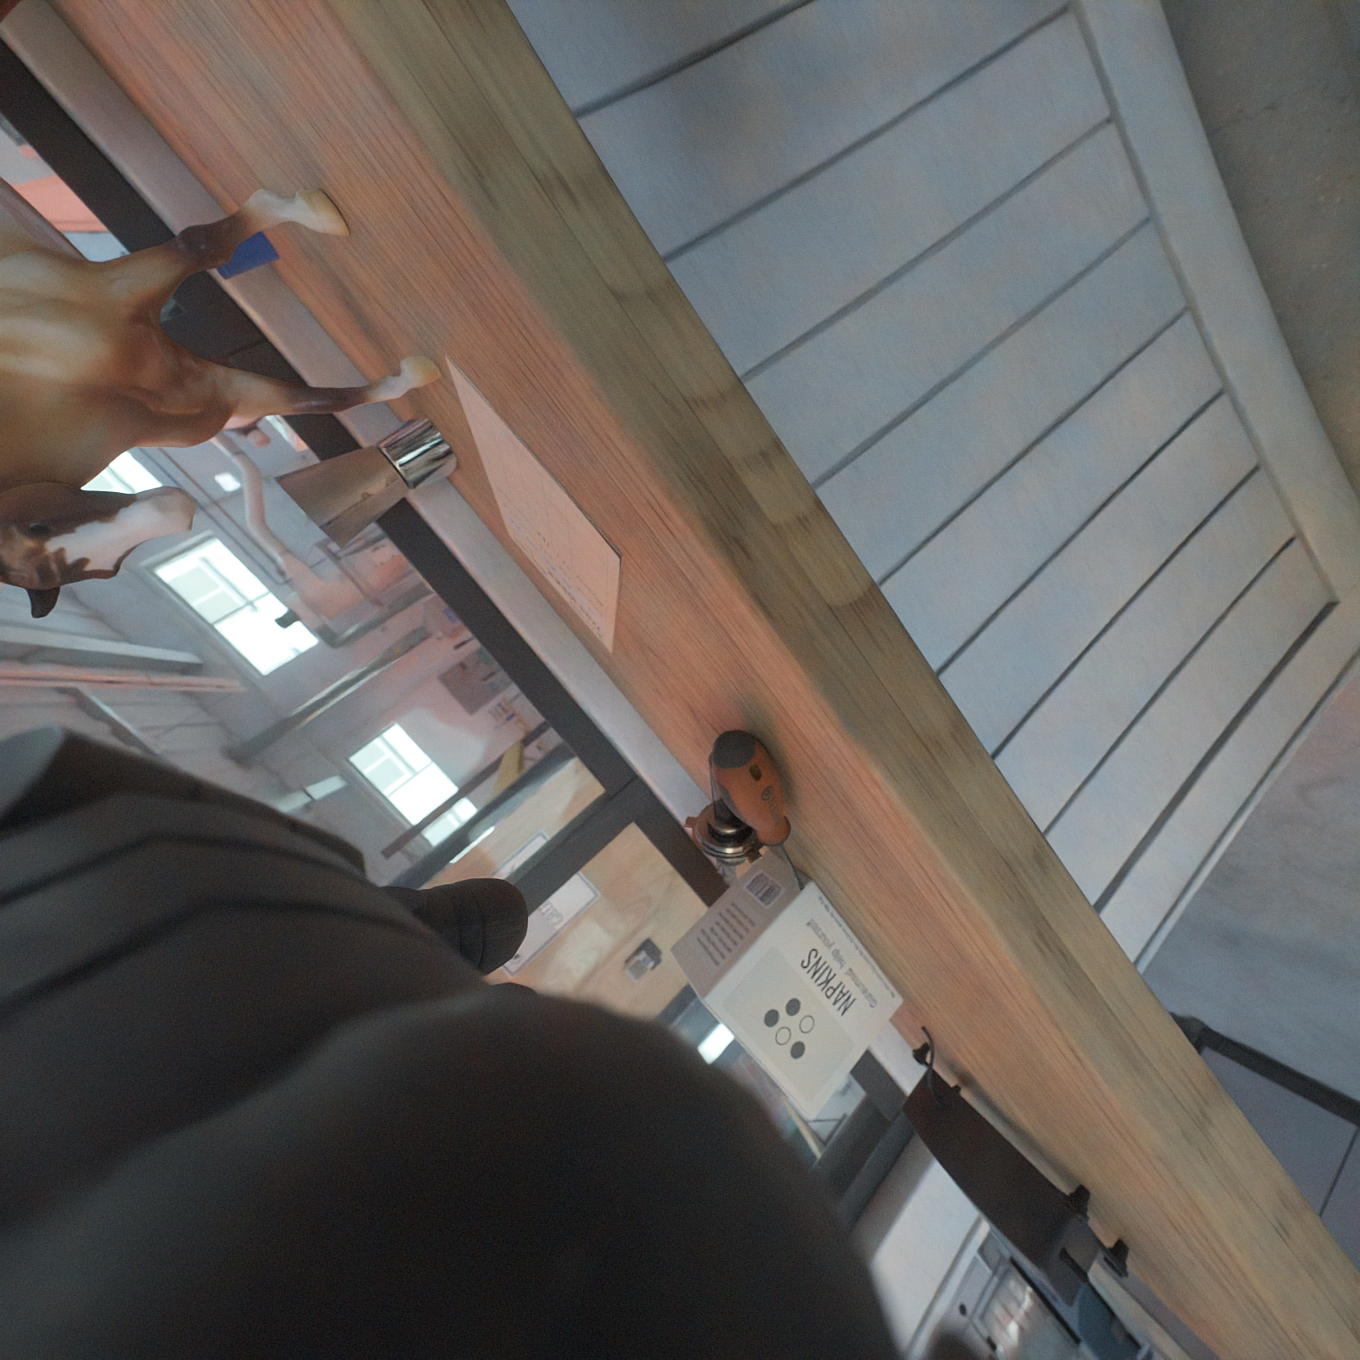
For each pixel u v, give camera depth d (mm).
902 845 179
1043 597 604
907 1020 421
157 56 236
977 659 569
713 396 143
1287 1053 1736
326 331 364
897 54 549
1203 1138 199
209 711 6084
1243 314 721
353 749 6526
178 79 235
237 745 6076
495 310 147
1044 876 179
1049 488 612
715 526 142
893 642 161
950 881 169
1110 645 639
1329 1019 1512
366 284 223
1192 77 682
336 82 134
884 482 534
